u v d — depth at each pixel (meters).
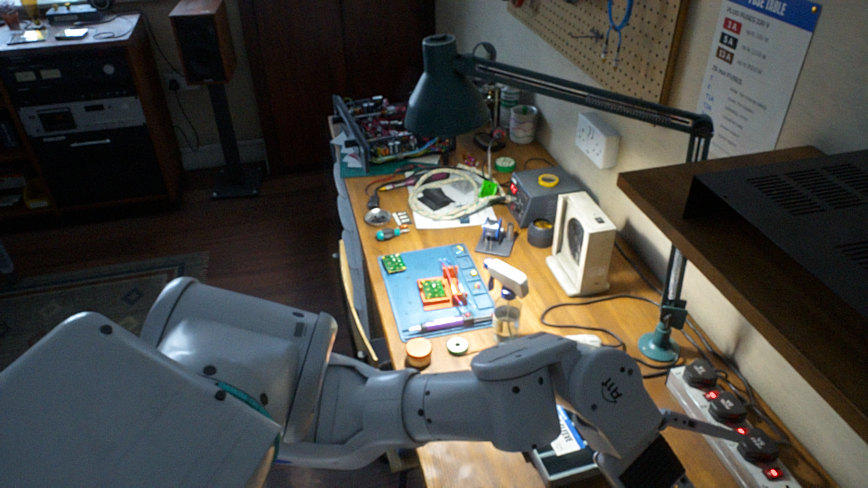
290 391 0.439
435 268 1.434
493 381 0.619
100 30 2.602
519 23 1.981
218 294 0.485
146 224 2.949
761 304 0.638
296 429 0.466
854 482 0.946
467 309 1.317
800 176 0.723
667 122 0.958
